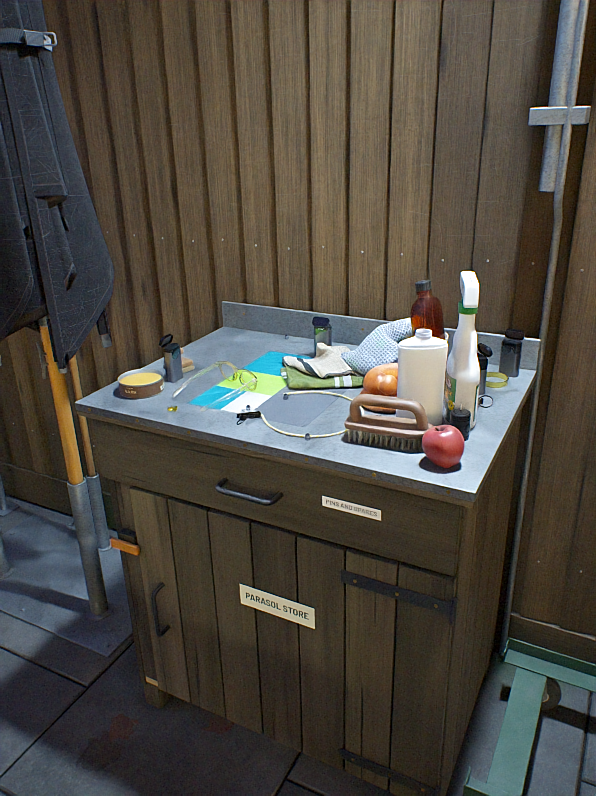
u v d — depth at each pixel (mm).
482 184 1417
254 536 1285
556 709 1683
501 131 1365
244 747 1603
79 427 2338
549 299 1411
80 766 1569
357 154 1518
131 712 1704
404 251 1553
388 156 1495
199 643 1490
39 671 1838
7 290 1491
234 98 1615
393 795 1484
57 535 2410
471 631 1361
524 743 1448
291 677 1387
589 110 1260
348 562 1198
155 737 1635
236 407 1314
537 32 1278
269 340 1692
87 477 2209
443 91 1385
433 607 1142
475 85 1359
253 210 1698
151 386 1364
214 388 1407
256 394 1372
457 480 1041
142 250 1914
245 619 1386
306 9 1460
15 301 1486
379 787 1502
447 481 1039
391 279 1591
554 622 1740
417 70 1398
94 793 1507
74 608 2053
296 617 1312
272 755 1581
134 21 1655
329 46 1463
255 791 1500
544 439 1560
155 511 1393
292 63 1514
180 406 1328
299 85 1527
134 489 1401
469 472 1063
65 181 1496
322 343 1518
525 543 1694
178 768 1557
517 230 1426
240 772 1543
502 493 1443
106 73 1746
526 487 1599
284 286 1735
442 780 1333
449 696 1239
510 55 1309
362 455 1123
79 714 1704
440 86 1384
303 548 1236
